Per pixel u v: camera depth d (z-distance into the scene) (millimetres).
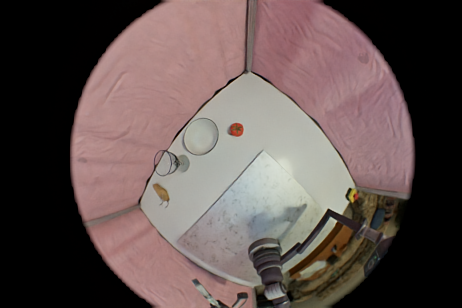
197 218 402
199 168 418
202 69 267
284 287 121
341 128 308
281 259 259
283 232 382
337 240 587
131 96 128
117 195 204
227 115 433
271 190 397
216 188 412
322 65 180
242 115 433
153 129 282
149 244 267
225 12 87
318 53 150
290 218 388
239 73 436
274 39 204
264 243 342
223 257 371
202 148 406
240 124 390
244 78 448
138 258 132
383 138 112
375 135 148
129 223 244
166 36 76
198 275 301
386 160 121
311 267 561
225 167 418
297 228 383
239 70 414
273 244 335
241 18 128
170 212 402
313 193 408
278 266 227
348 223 148
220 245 378
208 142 410
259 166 404
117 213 198
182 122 406
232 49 266
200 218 389
